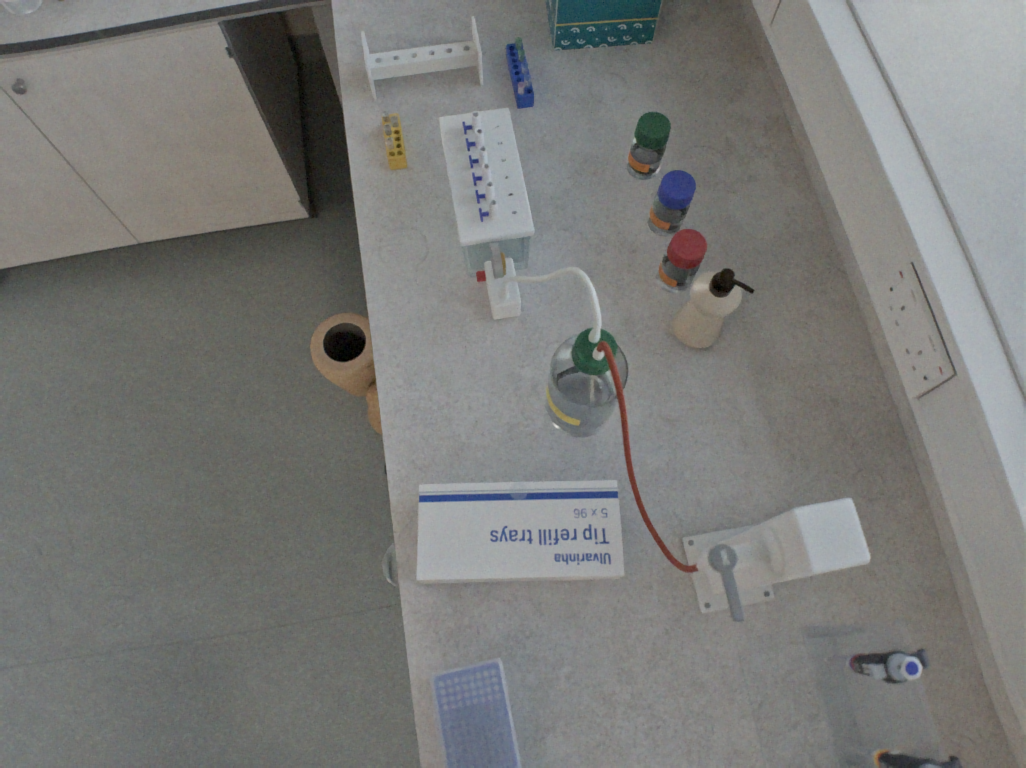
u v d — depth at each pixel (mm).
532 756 889
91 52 1404
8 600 1804
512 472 1012
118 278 2125
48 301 2100
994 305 811
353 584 1825
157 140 1681
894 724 897
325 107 2340
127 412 1982
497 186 1036
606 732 898
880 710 903
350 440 1955
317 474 1922
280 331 2066
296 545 1859
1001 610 781
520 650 932
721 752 889
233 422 1972
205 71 1517
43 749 1684
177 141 1698
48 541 1858
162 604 1807
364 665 1759
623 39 1265
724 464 1016
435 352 1075
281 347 2049
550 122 1220
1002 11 970
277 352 2044
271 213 2031
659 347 1078
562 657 929
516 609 949
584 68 1260
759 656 929
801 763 883
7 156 1620
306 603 1809
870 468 1014
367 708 1726
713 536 974
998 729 894
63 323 2075
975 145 889
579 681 919
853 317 1095
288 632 1785
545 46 1277
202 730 1705
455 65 1224
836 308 1101
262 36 1814
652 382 1059
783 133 1214
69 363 2032
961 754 884
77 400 1993
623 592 956
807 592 956
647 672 923
